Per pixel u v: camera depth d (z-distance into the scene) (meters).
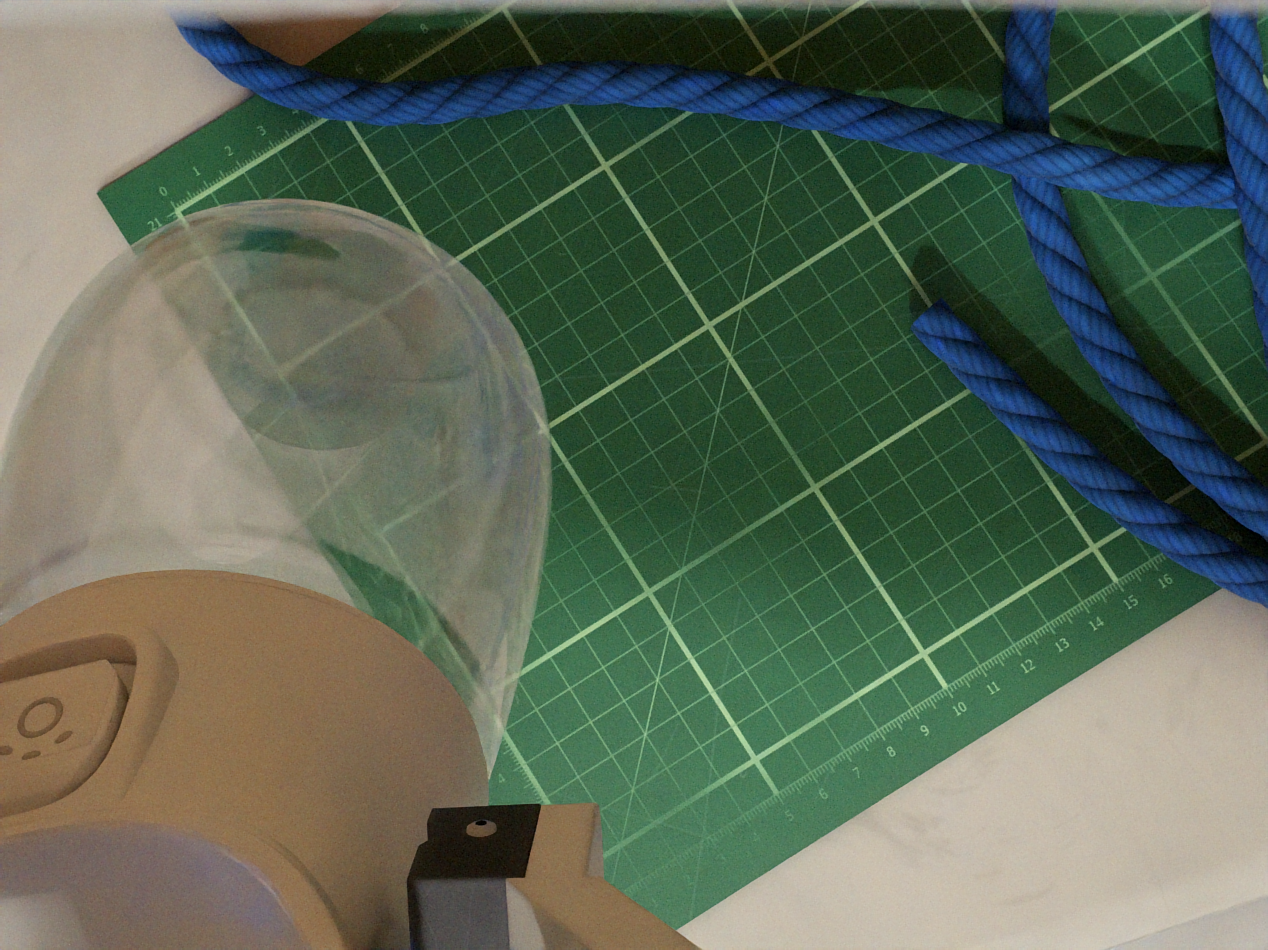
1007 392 0.499
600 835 0.176
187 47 0.532
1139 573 0.504
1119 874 0.500
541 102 0.515
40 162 0.531
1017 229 0.514
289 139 0.526
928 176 0.516
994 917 0.500
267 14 0.532
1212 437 0.506
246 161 0.526
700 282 0.517
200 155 0.527
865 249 0.515
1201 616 0.505
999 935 0.500
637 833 0.504
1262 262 0.493
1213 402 0.507
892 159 0.517
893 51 0.520
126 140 0.531
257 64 0.517
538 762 0.507
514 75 0.514
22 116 0.533
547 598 0.511
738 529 0.510
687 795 0.504
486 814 0.173
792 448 0.511
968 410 0.510
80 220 0.529
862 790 0.502
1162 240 0.512
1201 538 0.493
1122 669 0.504
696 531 0.511
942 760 0.502
